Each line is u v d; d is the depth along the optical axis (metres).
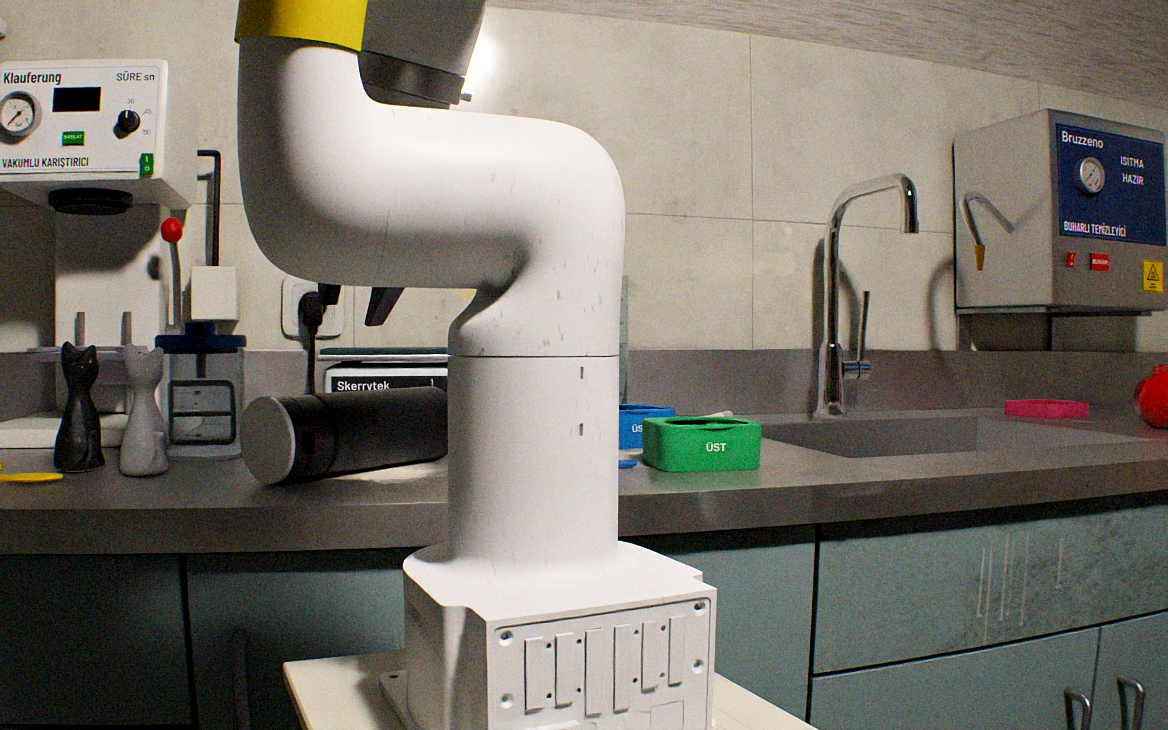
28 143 0.869
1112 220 1.263
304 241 0.350
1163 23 1.606
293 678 0.458
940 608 0.775
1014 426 1.251
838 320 1.331
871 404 1.429
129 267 1.051
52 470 0.736
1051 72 1.526
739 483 0.724
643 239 1.335
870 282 1.438
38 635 0.583
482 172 0.367
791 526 0.730
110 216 1.041
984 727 0.799
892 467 0.805
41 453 0.843
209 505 0.605
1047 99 1.525
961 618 0.782
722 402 1.361
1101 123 1.251
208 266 1.129
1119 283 1.272
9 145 0.863
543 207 0.379
